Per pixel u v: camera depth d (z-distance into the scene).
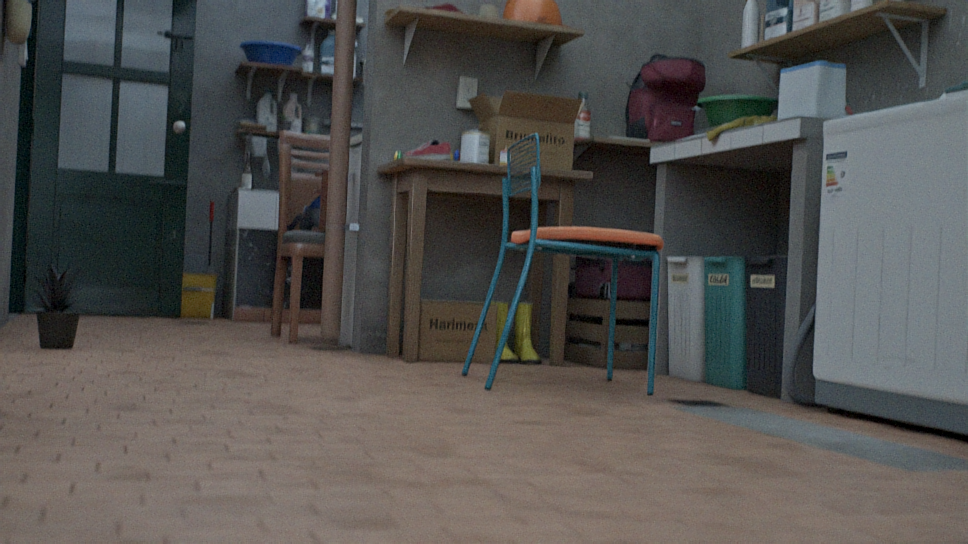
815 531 1.478
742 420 2.705
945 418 2.509
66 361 3.349
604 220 4.581
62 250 5.924
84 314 6.169
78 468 1.663
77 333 4.604
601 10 4.566
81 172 5.950
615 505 1.585
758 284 3.366
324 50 6.856
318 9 6.810
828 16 3.616
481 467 1.849
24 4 4.193
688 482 1.801
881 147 2.753
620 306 4.080
